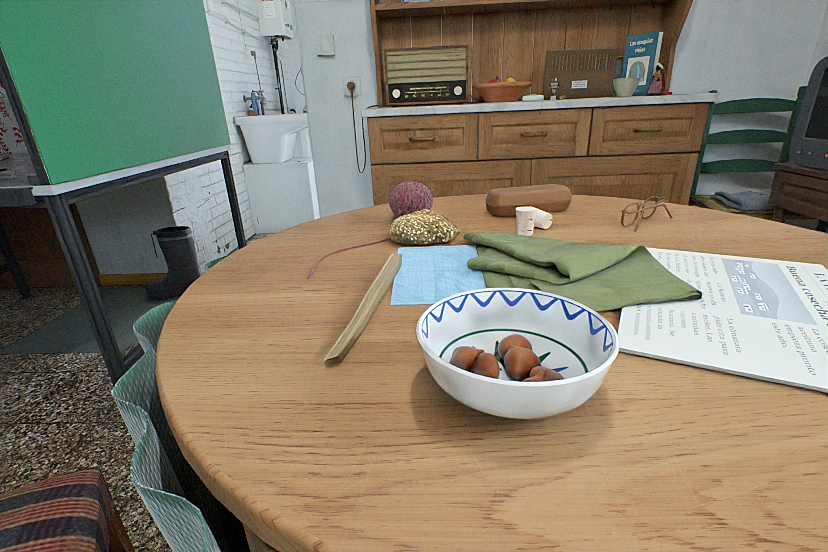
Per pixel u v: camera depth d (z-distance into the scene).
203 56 1.930
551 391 0.257
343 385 0.347
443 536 0.224
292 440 0.293
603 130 1.787
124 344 1.965
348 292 0.518
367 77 2.141
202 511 0.510
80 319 2.225
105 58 1.332
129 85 1.438
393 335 0.418
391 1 1.999
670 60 1.943
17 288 2.668
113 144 1.356
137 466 0.305
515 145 1.823
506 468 0.263
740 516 0.227
